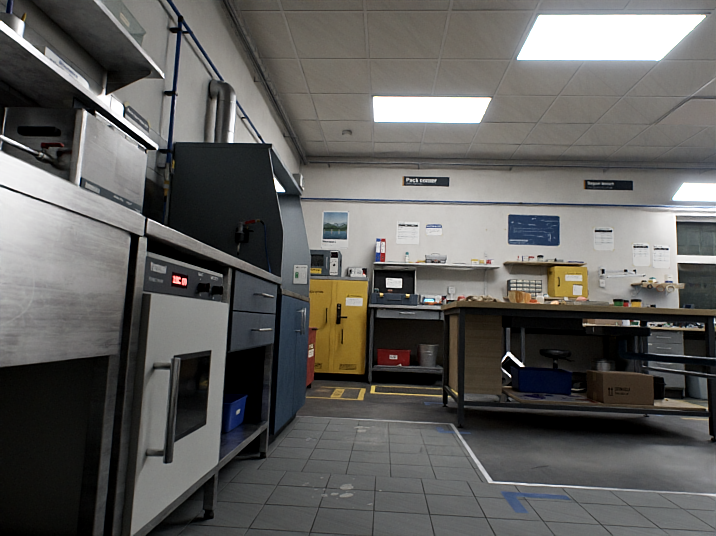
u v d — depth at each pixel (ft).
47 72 4.417
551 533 5.090
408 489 6.283
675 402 10.807
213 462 4.941
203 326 4.551
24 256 2.279
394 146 18.933
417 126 16.943
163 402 3.766
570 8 10.442
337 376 17.706
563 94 14.253
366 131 17.562
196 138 9.402
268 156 8.289
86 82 5.109
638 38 11.353
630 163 19.596
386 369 17.069
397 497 5.978
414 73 13.384
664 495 6.423
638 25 10.874
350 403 12.790
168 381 3.842
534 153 19.120
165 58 8.013
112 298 3.026
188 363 4.202
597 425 11.053
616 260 19.175
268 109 14.874
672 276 18.339
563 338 18.939
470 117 15.974
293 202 11.305
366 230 19.889
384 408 12.228
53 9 5.099
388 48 12.213
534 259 19.362
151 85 7.574
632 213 19.356
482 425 10.565
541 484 6.673
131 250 3.421
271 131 15.337
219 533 4.795
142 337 3.482
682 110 14.910
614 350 18.777
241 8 10.855
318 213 20.088
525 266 19.350
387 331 19.358
